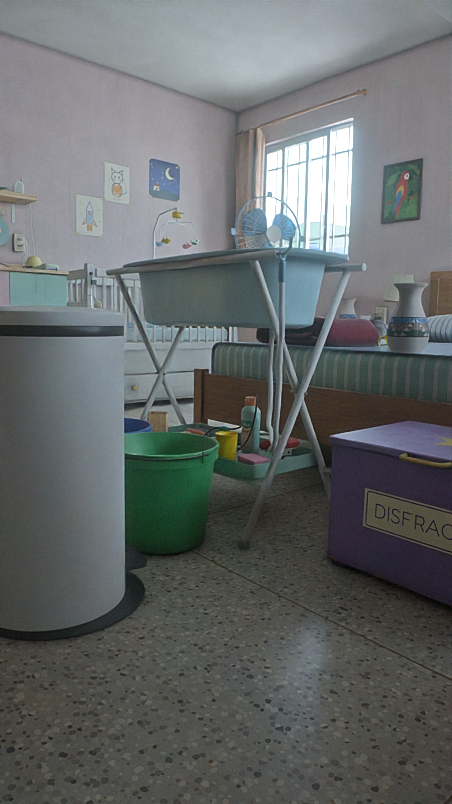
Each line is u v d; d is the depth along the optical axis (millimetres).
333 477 1319
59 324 933
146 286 1801
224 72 4043
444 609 1130
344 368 1826
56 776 683
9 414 938
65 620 1003
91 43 3620
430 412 1568
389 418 1670
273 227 2871
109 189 4114
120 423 1074
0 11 3210
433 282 3559
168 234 4512
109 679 886
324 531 1565
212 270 1533
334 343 2004
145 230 4364
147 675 900
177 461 1316
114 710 813
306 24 3338
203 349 4071
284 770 704
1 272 3174
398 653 972
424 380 1616
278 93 4403
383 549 1226
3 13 3233
